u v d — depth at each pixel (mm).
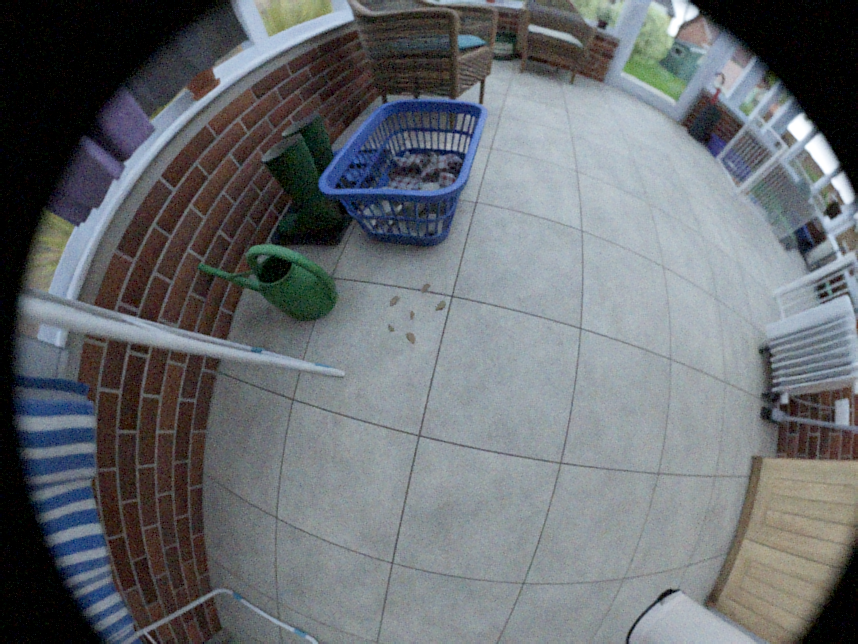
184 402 530
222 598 521
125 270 241
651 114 1044
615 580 565
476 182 782
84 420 70
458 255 727
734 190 930
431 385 669
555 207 767
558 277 719
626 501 612
